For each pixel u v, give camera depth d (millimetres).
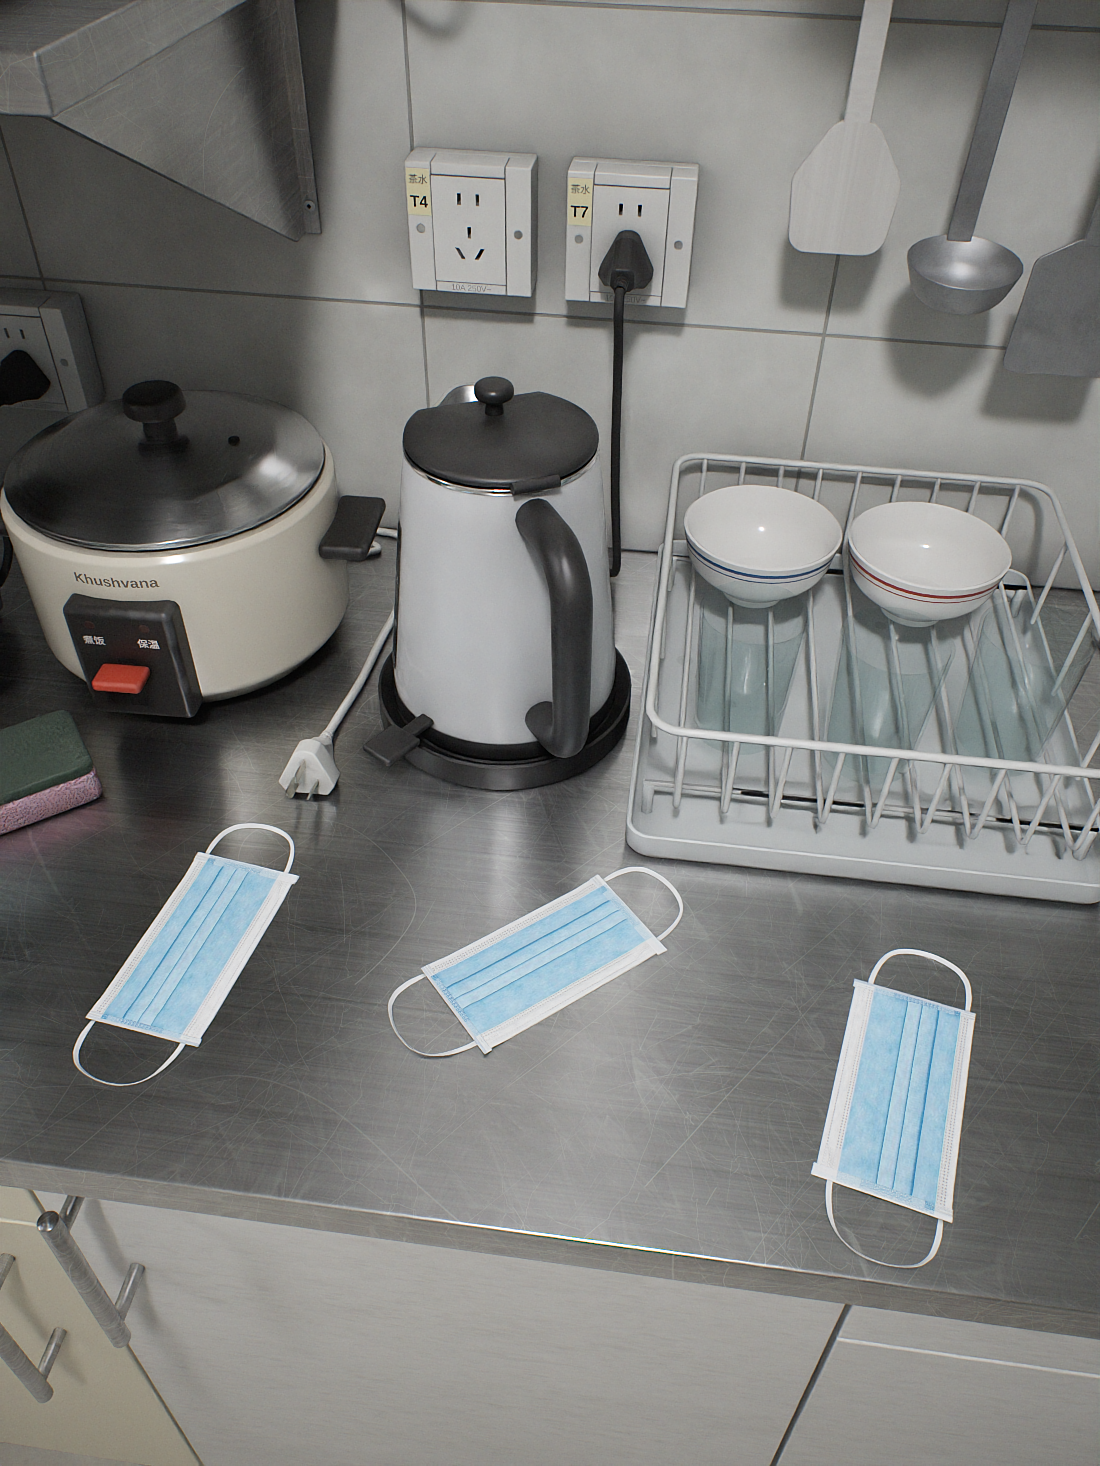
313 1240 686
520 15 728
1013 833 745
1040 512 912
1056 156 743
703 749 798
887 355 844
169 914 687
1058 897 701
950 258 751
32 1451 1220
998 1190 571
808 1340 691
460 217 783
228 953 668
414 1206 560
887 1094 607
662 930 687
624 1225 555
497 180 764
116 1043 623
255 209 740
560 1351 754
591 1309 702
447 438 671
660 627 730
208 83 653
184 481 738
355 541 788
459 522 666
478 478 648
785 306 830
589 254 790
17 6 460
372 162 800
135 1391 932
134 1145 580
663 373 875
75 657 786
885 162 700
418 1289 715
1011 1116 601
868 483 915
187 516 724
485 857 727
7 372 879
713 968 667
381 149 793
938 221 778
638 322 851
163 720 816
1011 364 775
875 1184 570
